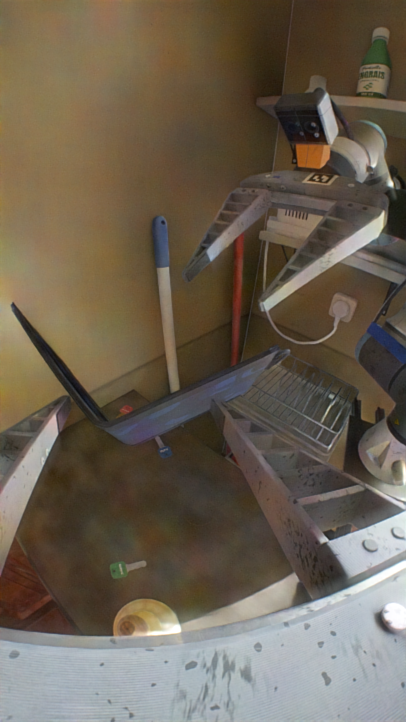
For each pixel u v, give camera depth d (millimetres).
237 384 177
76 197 318
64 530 324
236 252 649
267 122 503
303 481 91
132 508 371
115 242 411
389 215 231
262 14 285
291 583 292
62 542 309
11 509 65
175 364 608
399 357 381
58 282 368
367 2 227
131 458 445
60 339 418
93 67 208
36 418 110
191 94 333
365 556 51
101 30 177
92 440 465
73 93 217
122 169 344
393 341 394
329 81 390
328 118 137
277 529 79
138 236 439
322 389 832
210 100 366
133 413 127
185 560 315
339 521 82
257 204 214
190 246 550
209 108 377
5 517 60
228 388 174
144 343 587
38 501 352
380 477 400
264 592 282
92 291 425
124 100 271
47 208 295
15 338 350
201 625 245
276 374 847
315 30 322
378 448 408
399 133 355
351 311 645
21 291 327
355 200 169
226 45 298
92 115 256
